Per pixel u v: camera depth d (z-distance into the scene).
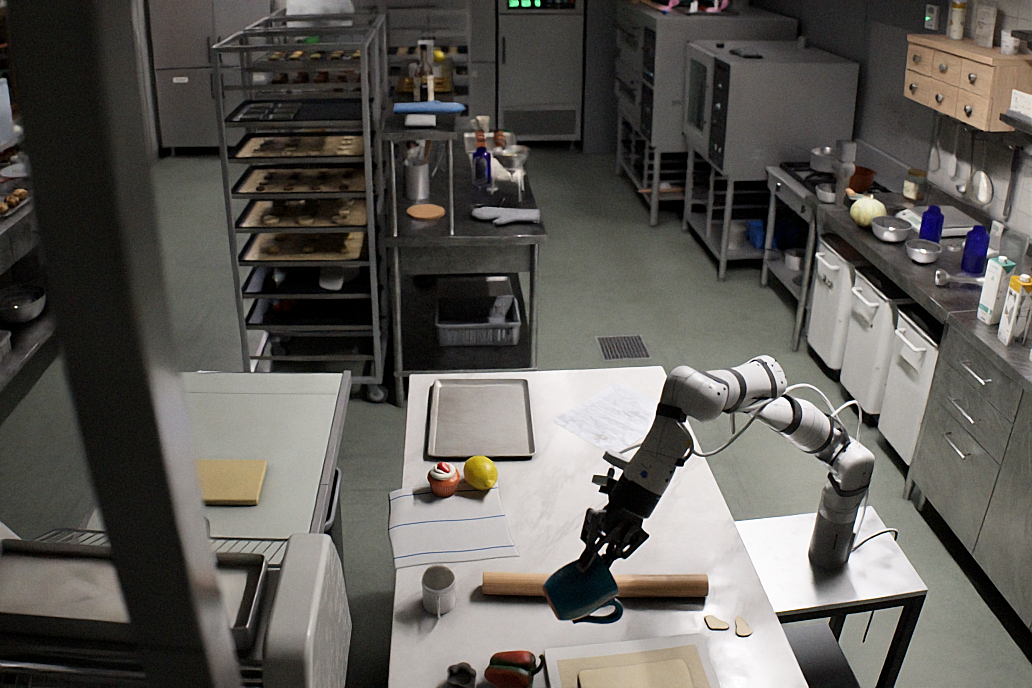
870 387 3.228
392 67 6.206
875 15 4.300
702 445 3.273
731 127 4.531
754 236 4.890
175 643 0.469
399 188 3.975
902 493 2.865
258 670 1.212
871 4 4.339
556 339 4.203
